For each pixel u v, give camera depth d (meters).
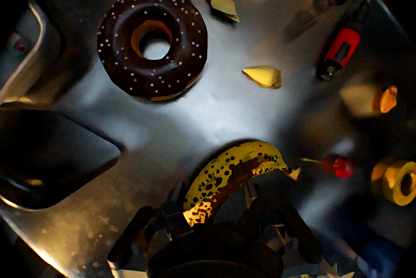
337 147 0.235
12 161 0.085
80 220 0.212
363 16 0.195
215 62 0.209
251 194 0.179
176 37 0.166
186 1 0.166
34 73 0.171
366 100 0.233
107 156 0.167
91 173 0.136
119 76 0.165
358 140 0.238
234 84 0.214
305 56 0.218
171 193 0.196
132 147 0.210
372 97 0.233
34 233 0.208
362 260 0.247
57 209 0.208
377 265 0.220
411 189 0.238
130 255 0.126
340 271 0.259
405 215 0.263
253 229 0.131
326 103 0.227
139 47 0.199
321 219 0.244
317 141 0.231
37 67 0.168
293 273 0.114
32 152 0.102
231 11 0.192
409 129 0.246
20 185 0.081
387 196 0.245
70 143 0.143
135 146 0.210
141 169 0.213
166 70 0.164
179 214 0.149
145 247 0.148
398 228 0.264
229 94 0.214
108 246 0.219
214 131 0.217
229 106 0.216
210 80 0.210
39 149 0.110
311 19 0.214
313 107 0.226
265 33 0.211
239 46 0.210
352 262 0.260
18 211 0.203
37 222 0.207
